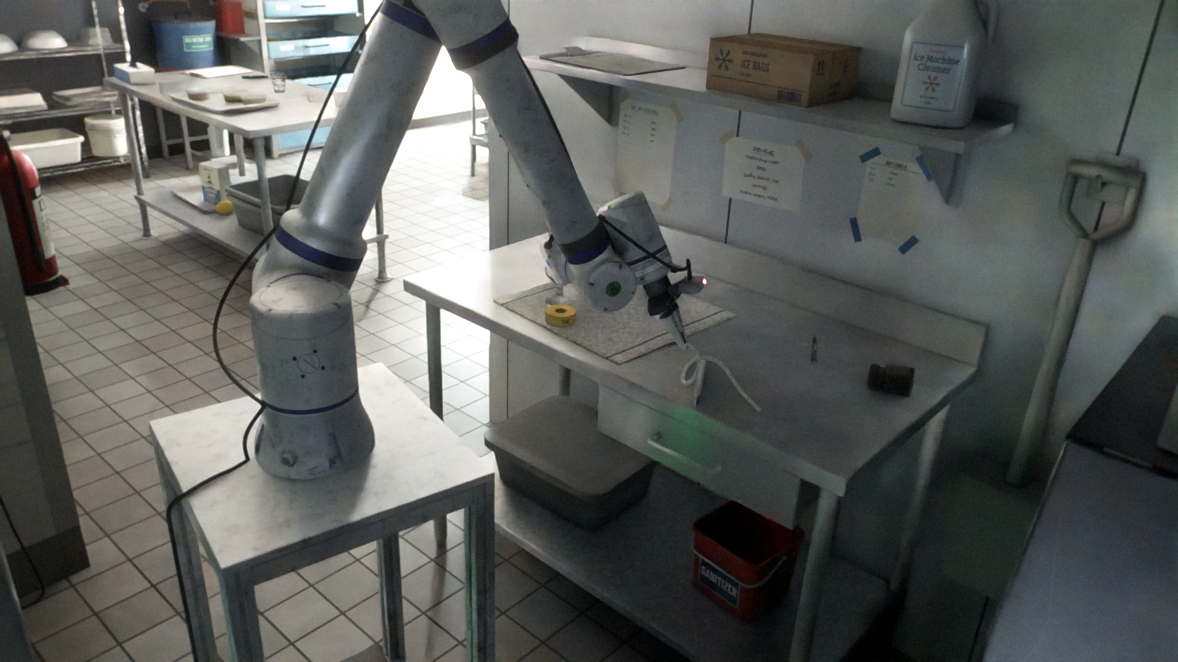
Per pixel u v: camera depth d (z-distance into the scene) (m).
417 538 2.729
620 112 2.501
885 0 1.920
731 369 1.934
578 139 2.645
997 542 2.001
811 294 2.224
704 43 2.257
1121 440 1.251
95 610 2.403
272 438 1.444
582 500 2.347
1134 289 1.753
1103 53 1.675
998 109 1.813
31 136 5.783
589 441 2.566
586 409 2.722
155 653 2.275
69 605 2.416
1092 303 1.812
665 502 2.566
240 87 4.562
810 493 1.727
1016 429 1.994
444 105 7.756
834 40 2.023
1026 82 1.778
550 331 2.072
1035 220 1.841
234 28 6.425
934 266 2.015
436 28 1.358
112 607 2.415
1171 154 1.647
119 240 4.951
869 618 2.171
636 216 1.725
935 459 2.087
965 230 1.945
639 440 1.908
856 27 1.980
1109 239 1.758
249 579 1.280
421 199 5.861
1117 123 1.692
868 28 1.963
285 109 4.131
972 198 1.915
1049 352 1.824
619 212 1.721
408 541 2.715
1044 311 1.881
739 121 2.252
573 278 1.640
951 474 2.134
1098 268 1.786
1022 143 1.816
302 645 2.320
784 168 2.199
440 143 7.257
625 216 1.722
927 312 2.030
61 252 4.753
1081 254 1.722
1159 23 1.603
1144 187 1.692
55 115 5.516
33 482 2.364
